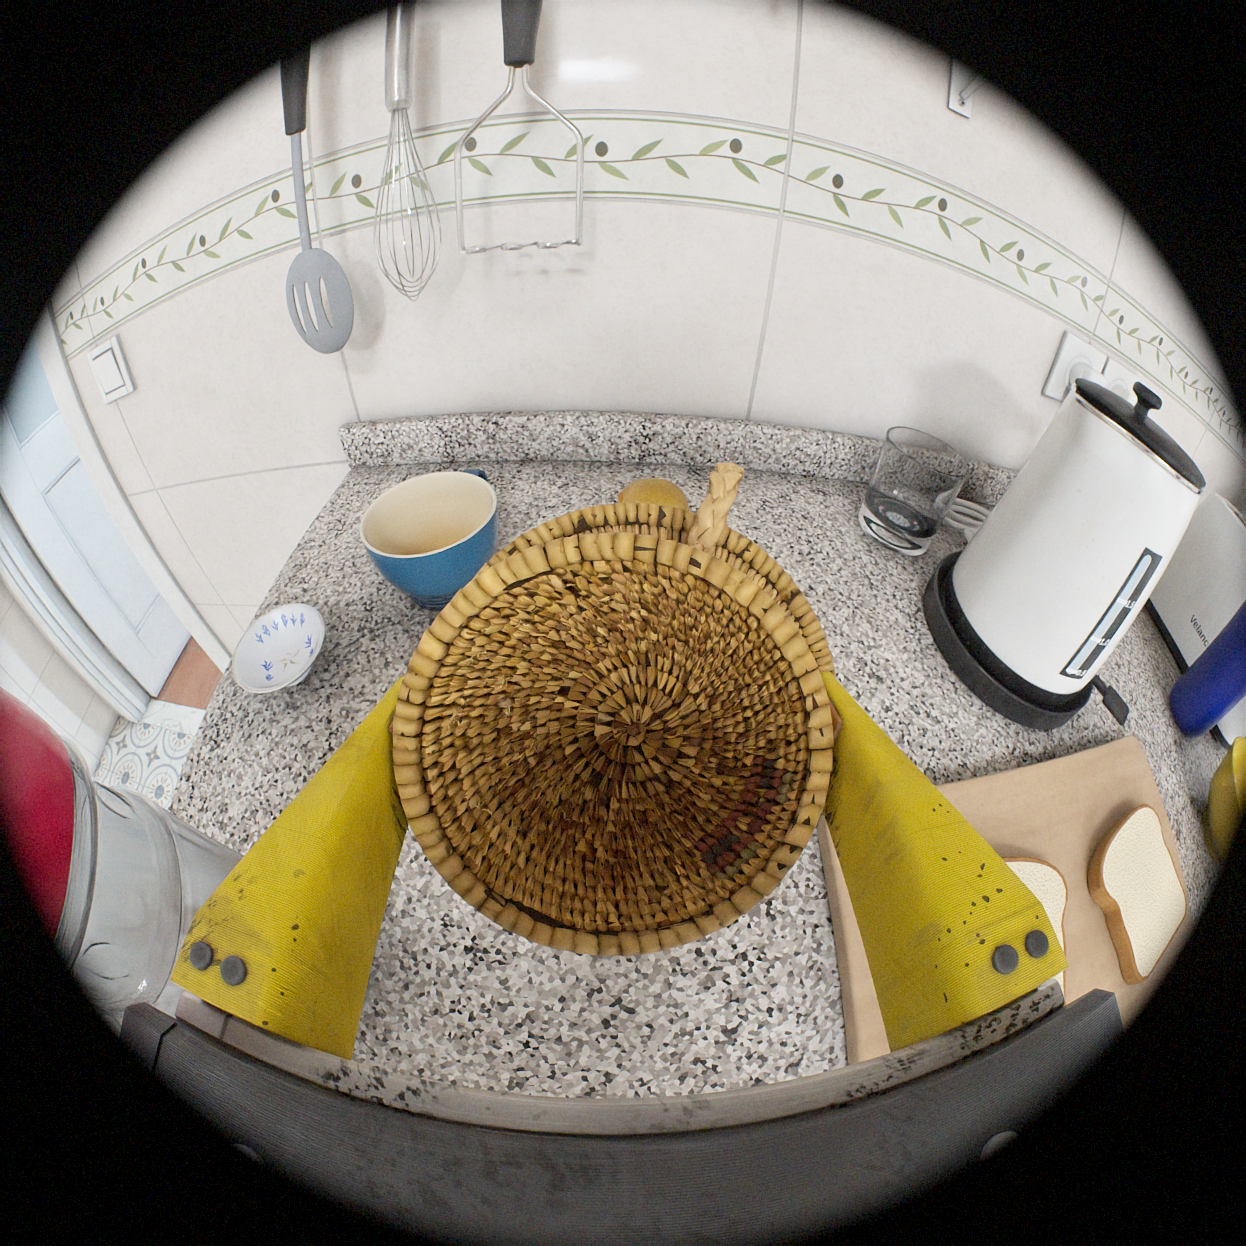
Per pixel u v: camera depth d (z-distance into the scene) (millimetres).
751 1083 145
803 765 88
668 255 323
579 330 377
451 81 193
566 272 336
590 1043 161
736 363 396
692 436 438
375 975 172
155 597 1195
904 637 325
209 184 203
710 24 156
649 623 119
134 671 1086
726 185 272
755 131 232
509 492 425
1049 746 258
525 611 100
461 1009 167
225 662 771
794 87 195
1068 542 207
